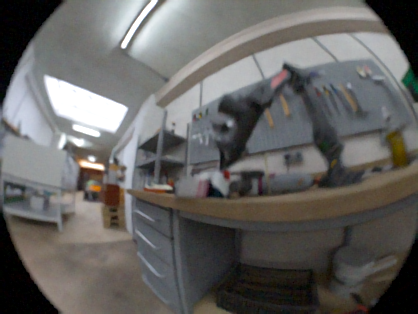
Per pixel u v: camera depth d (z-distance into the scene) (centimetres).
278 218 16.9
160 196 39.2
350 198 10.0
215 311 28.3
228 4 60.9
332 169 22.1
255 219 19.3
